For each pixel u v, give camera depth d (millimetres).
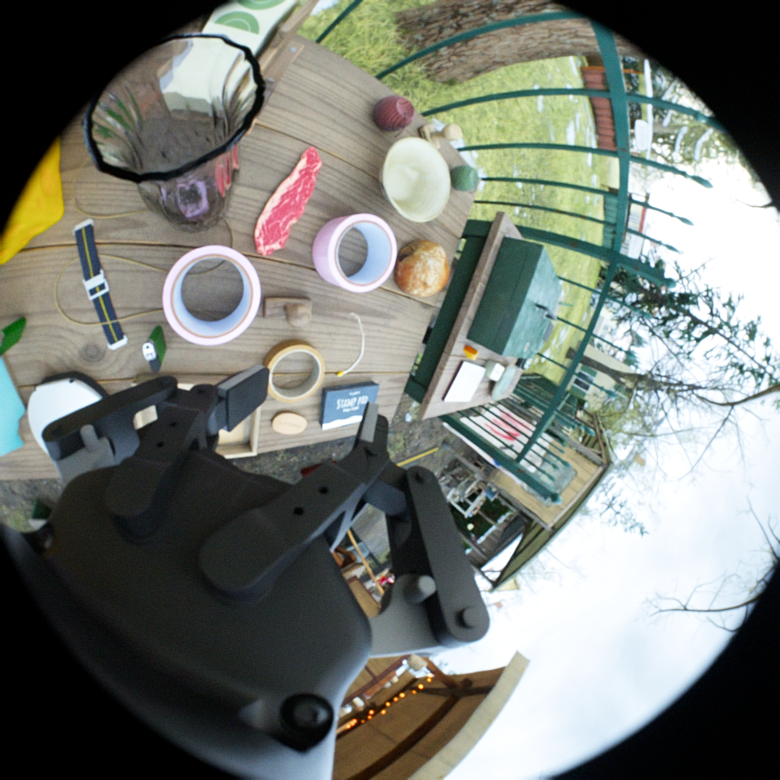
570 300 5145
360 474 69
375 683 724
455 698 745
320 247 238
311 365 347
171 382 68
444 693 837
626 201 344
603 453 2060
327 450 1796
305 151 173
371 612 1217
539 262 353
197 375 231
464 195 347
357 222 225
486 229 411
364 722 747
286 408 353
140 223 109
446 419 1303
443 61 452
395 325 419
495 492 4536
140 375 173
